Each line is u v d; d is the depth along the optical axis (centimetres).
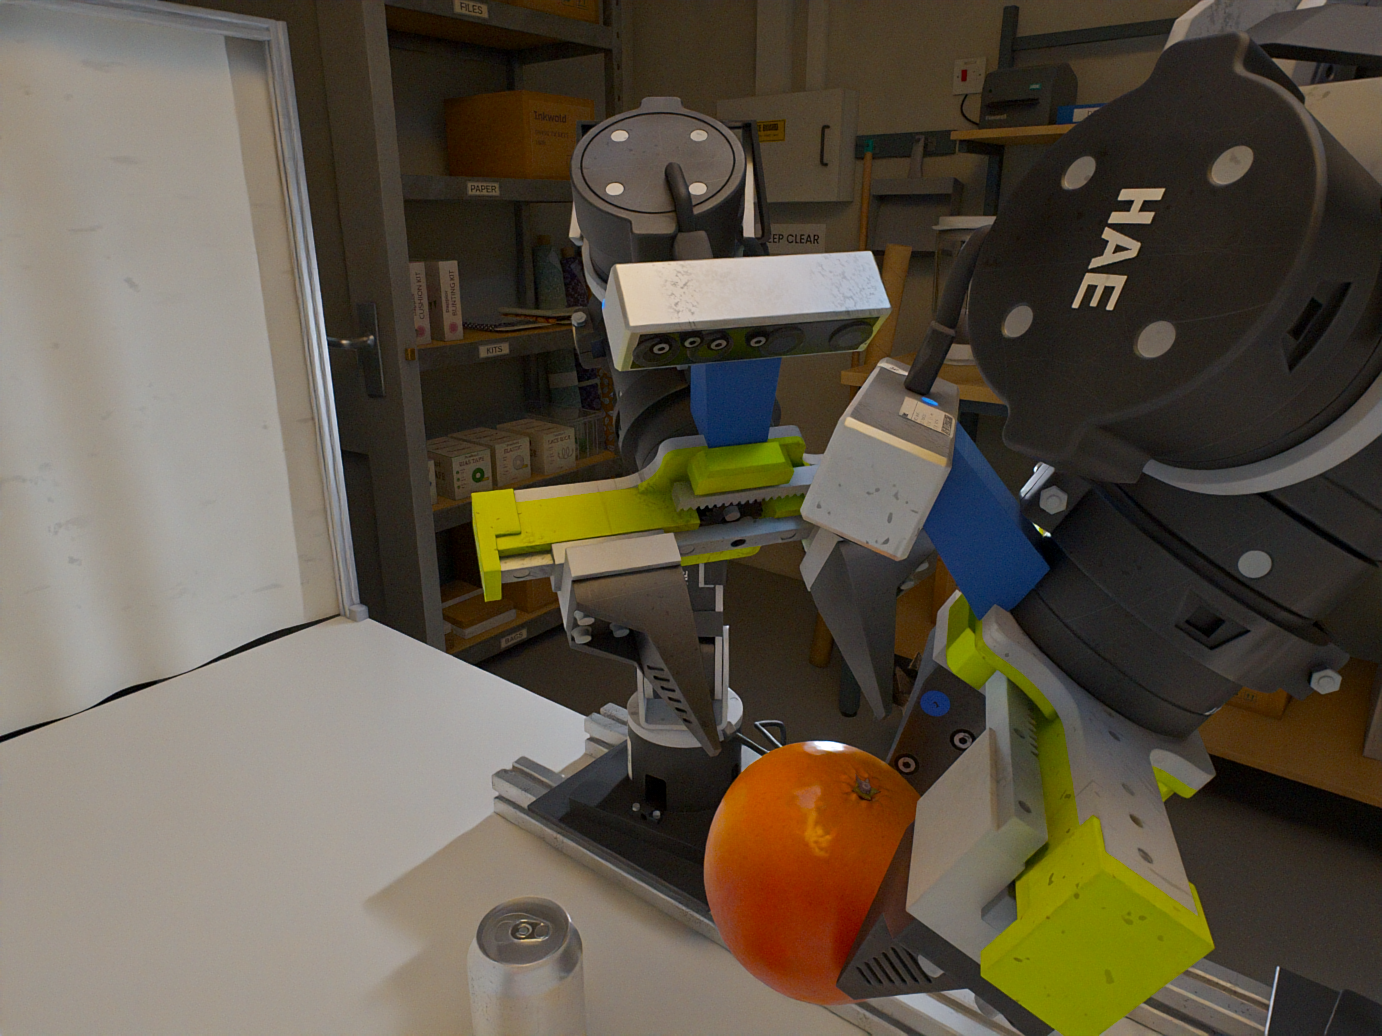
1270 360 13.3
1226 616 18.7
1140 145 15.2
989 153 224.4
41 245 86.4
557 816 72.2
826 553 32.6
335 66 133.3
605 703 232.8
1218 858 176.1
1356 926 159.2
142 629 100.8
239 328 103.2
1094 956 15.1
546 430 251.7
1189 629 19.0
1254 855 176.9
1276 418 14.9
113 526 96.4
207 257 99.0
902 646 215.7
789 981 24.6
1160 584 18.9
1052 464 16.0
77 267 88.6
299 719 94.8
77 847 75.7
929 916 18.0
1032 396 15.8
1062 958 15.3
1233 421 14.3
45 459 90.3
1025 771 18.4
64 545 93.0
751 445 31.4
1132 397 14.2
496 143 230.9
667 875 65.7
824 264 29.0
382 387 146.4
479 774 85.4
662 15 290.9
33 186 84.9
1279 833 183.2
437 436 270.4
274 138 101.7
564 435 252.3
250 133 99.5
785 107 260.8
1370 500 17.6
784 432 32.3
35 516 89.9
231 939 66.0
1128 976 15.0
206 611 106.2
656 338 27.1
